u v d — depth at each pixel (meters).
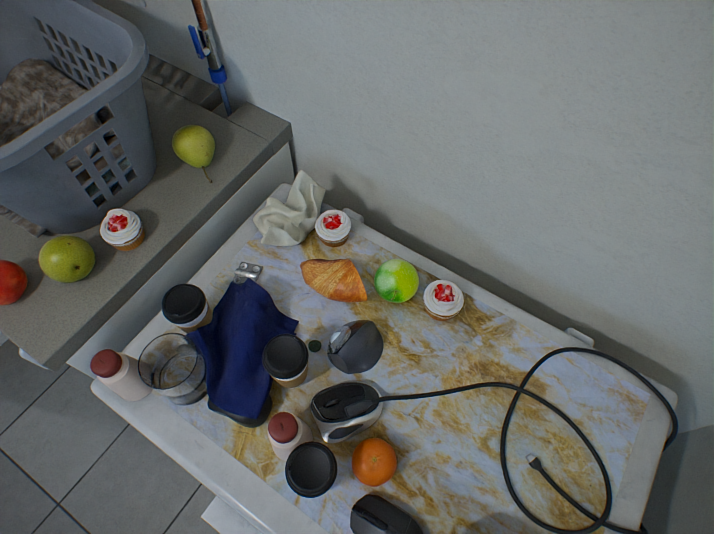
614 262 0.712
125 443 1.488
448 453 0.667
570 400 0.703
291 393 0.714
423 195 0.861
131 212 0.768
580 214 0.680
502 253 0.854
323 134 0.899
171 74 1.012
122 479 1.434
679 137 0.519
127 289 0.759
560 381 0.718
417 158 0.795
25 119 0.876
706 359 0.755
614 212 0.643
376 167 0.880
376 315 0.779
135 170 0.798
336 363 0.711
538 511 0.628
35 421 1.527
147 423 0.694
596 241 0.701
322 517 0.628
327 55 0.735
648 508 0.922
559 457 0.663
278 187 0.925
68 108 0.609
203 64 0.957
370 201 0.980
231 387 0.676
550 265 0.802
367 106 0.770
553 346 0.747
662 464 0.959
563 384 0.716
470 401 0.704
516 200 0.734
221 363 0.719
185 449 0.674
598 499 0.635
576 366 0.730
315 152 0.961
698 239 0.600
